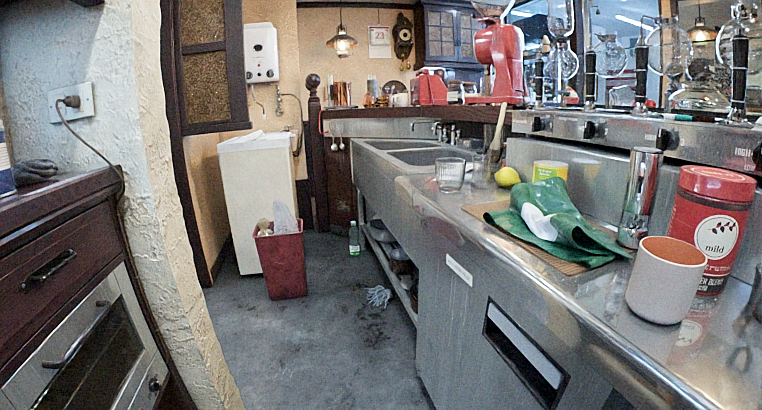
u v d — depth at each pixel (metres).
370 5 3.198
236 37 1.440
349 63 3.333
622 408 0.267
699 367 0.168
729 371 0.149
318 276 1.859
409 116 1.892
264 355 1.190
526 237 0.472
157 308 0.596
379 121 2.043
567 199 0.520
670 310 0.221
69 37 0.425
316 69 3.272
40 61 0.416
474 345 0.575
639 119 0.443
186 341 0.633
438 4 3.067
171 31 1.337
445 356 0.727
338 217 2.443
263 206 1.749
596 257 0.370
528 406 0.392
